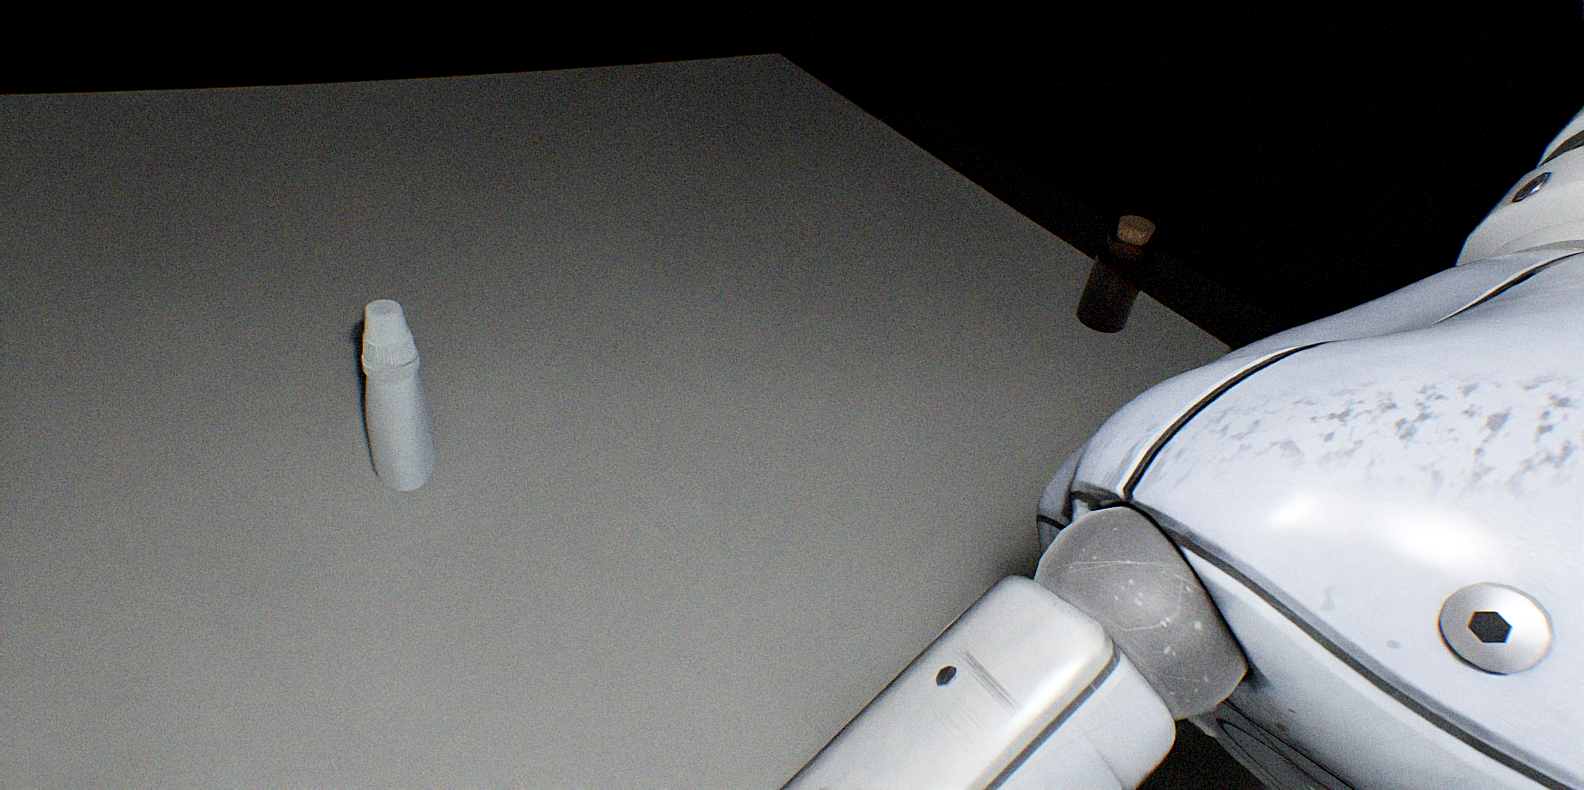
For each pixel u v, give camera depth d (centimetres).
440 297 44.7
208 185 49.4
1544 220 11.1
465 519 34.3
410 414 33.5
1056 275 54.8
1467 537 7.3
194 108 55.5
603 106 64.6
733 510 36.4
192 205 47.8
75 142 50.7
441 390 39.6
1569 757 6.7
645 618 31.9
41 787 25.7
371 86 61.5
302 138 54.8
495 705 28.7
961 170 254.9
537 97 64.1
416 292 44.7
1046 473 40.7
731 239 52.9
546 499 35.5
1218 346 50.9
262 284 43.6
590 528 34.7
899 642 32.6
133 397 36.9
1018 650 8.4
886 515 37.3
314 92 59.5
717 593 33.1
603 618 31.7
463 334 42.7
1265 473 8.0
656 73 70.6
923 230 57.0
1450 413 7.8
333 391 38.6
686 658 30.9
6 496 32.7
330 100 59.0
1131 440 9.2
